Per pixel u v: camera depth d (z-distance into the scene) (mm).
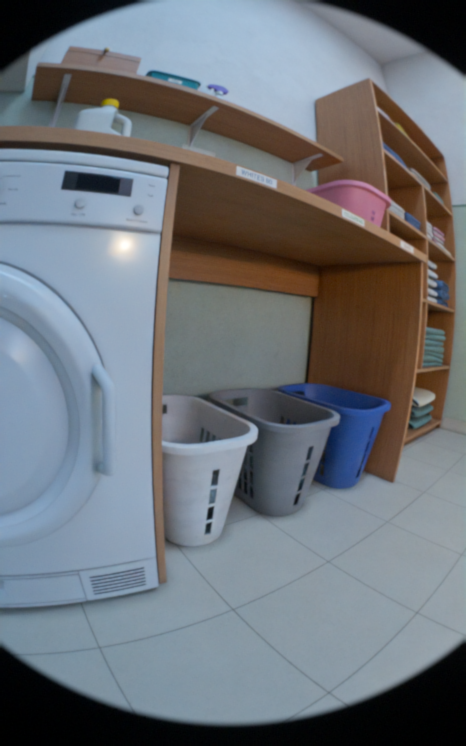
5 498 375
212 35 1010
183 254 1114
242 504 1021
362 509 975
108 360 483
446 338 1802
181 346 1216
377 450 1228
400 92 1751
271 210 756
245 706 289
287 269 1380
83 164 406
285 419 1179
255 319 1384
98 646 389
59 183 389
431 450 1473
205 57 1029
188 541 768
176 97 864
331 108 1314
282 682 345
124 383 503
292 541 818
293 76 1311
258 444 924
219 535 830
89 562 494
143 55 883
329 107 1323
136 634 446
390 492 1078
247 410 1266
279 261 1350
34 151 354
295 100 1341
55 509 413
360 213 994
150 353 520
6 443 373
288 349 1511
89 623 445
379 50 1598
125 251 472
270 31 1172
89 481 441
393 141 1361
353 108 1200
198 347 1256
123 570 537
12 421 377
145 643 426
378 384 1236
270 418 1245
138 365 512
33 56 539
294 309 1498
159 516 593
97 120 554
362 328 1299
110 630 441
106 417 402
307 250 1179
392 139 1343
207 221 895
